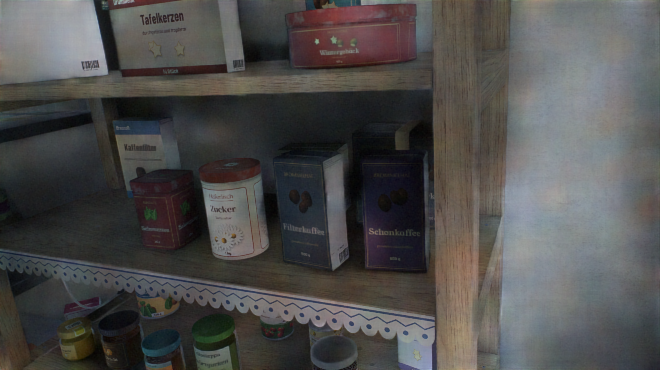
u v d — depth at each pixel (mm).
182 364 1006
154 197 848
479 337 1009
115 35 814
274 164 740
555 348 1004
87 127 1344
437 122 538
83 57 935
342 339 862
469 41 500
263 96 1098
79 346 1076
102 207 1147
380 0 936
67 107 1351
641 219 871
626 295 919
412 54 684
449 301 597
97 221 1053
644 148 836
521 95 888
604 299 937
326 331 1028
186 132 1214
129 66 820
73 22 914
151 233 875
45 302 1669
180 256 845
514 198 947
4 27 867
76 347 1074
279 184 747
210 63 737
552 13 831
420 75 534
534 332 1012
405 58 670
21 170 1510
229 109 1144
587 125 860
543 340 1009
